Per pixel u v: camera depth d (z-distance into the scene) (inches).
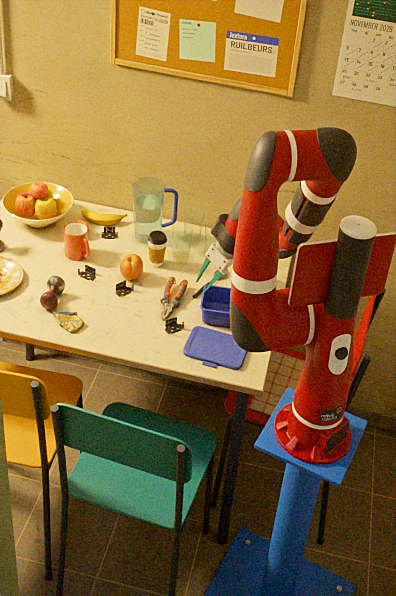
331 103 98.26
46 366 128.30
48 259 101.34
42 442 86.23
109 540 103.72
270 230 66.18
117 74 102.08
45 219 103.04
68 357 130.52
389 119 97.84
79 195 113.49
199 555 103.33
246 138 103.23
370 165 101.69
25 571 98.87
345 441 79.24
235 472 97.17
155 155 107.39
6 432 92.84
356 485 115.42
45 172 112.56
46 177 112.98
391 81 95.07
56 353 130.98
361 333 95.58
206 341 91.23
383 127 98.56
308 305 72.20
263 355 90.95
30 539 102.57
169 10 95.70
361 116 98.37
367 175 102.53
